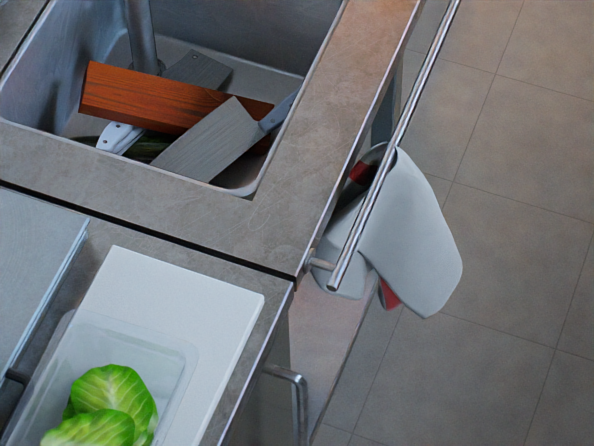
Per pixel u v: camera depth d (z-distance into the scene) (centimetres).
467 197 318.3
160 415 189.6
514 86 335.7
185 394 191.2
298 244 206.6
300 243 206.7
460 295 304.1
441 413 288.5
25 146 218.1
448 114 331.6
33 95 237.3
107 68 241.9
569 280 305.2
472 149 325.7
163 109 242.2
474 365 294.5
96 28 254.1
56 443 180.2
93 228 209.3
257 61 258.4
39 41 233.9
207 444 189.1
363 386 292.6
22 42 231.1
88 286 203.6
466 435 285.5
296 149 216.2
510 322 299.9
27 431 188.8
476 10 349.4
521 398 289.8
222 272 204.3
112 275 202.2
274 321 199.5
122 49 261.8
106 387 186.0
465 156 324.7
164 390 191.7
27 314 194.8
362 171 222.9
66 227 202.7
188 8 254.7
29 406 190.9
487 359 295.2
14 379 190.1
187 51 261.0
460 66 339.6
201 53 258.0
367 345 298.0
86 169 215.3
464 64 339.9
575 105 331.9
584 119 329.5
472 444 284.4
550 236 311.7
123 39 263.1
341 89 222.5
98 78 240.8
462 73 338.4
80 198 212.4
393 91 256.3
